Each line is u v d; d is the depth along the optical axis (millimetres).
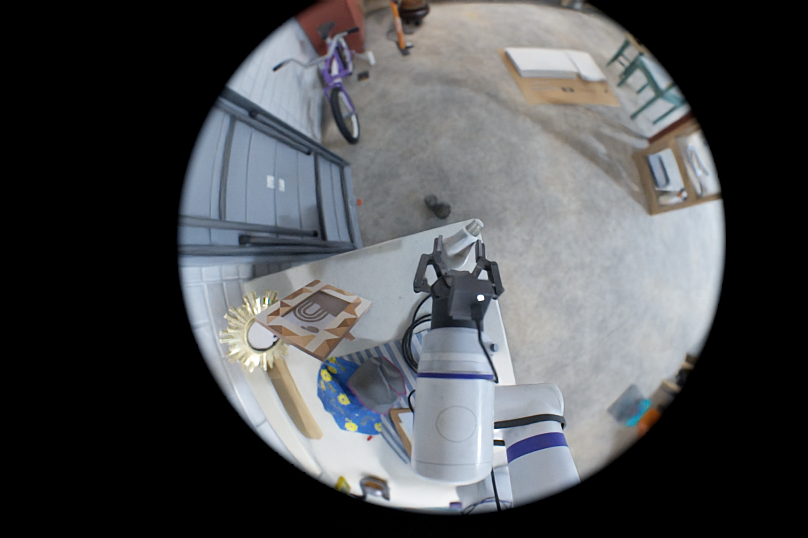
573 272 1221
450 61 1341
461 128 1288
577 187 1262
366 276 484
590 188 1263
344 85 1326
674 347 1162
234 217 436
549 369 1171
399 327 476
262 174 568
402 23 1395
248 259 461
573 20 1443
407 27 1387
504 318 1200
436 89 1315
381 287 483
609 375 1158
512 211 1247
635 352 1170
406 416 447
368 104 1306
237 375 342
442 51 1352
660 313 1192
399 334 474
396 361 465
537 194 1256
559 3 1479
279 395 437
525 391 301
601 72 1299
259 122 506
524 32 1390
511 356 1181
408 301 481
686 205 877
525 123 1295
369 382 446
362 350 467
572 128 1298
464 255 383
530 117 1300
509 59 1342
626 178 1274
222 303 385
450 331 245
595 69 1300
